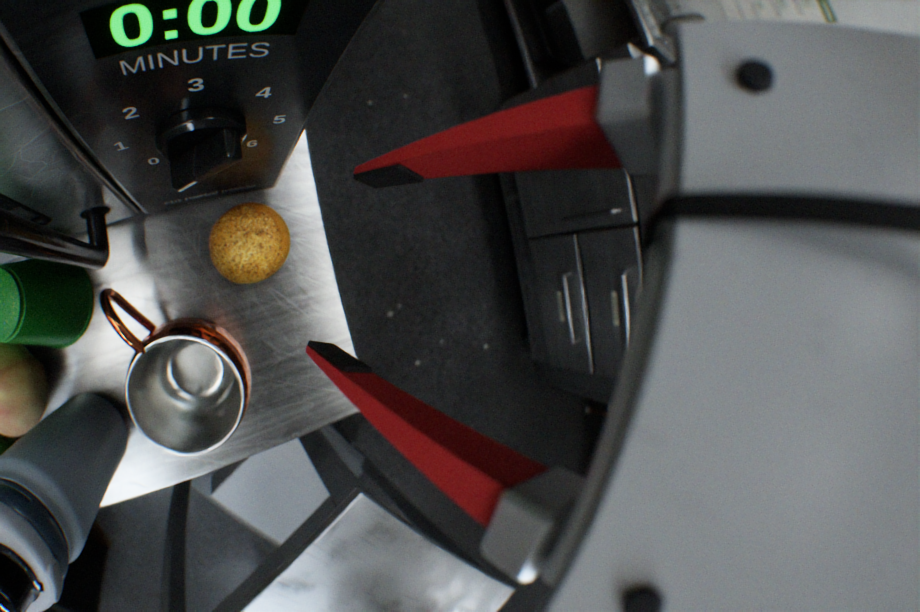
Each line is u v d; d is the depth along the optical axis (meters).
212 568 0.897
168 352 0.242
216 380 0.269
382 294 1.342
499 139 0.076
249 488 0.760
